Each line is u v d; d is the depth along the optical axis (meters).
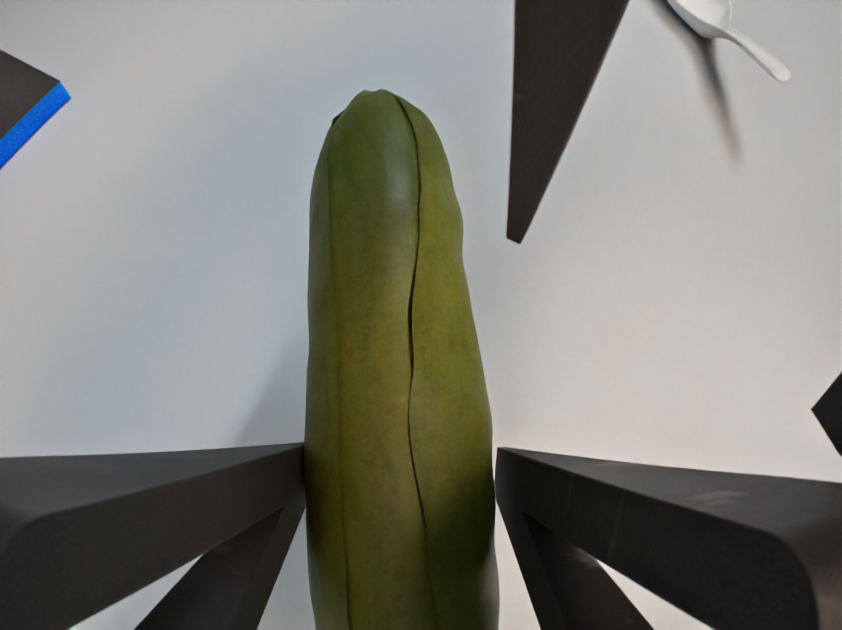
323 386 0.089
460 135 0.236
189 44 0.264
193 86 0.251
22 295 0.205
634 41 0.267
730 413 0.187
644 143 0.237
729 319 0.202
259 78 0.252
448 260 0.101
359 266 0.096
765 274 0.210
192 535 0.052
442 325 0.094
